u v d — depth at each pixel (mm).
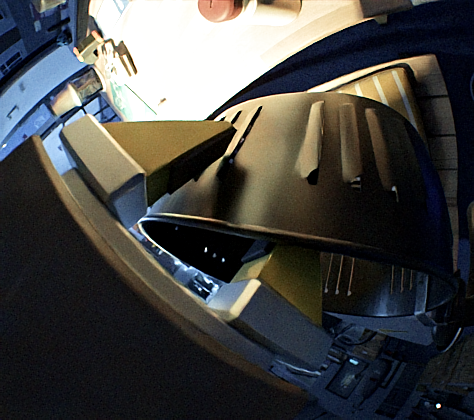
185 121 57
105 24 256
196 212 64
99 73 483
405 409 1560
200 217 59
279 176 59
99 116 3339
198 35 221
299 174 57
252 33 182
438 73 168
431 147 312
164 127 52
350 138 58
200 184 73
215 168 75
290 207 52
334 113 70
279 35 167
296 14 129
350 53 552
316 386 4778
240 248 225
